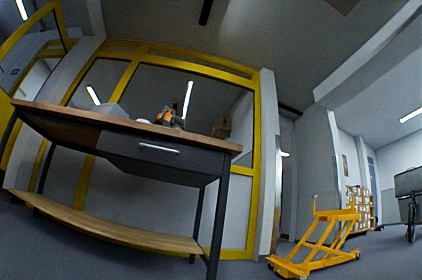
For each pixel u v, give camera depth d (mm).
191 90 3029
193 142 768
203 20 1492
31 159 993
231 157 828
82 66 1496
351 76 1533
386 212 3165
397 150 3186
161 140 752
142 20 1549
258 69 2184
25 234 472
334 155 1989
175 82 2852
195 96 3191
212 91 2987
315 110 2538
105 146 670
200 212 1242
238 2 1283
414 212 885
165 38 1839
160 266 908
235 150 792
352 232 2038
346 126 3493
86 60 1527
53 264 410
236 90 2867
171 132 735
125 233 825
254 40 1734
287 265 888
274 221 1419
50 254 472
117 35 1737
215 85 2820
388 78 1704
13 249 280
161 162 720
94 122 684
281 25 1445
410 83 1454
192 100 3328
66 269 437
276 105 1915
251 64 2121
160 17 1525
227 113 3616
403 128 2644
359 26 1034
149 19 1544
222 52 2000
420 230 1032
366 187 3126
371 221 2646
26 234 481
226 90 2908
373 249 1110
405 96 1783
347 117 3157
